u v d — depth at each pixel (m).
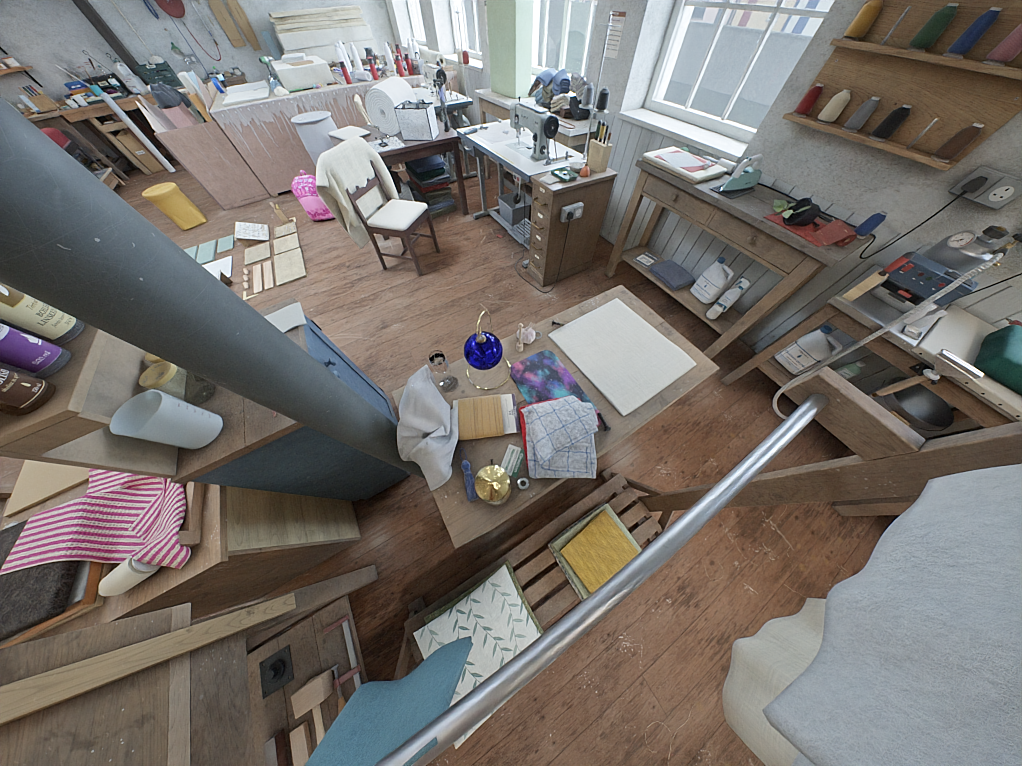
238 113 2.565
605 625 1.086
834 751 0.149
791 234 1.110
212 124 2.550
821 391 0.404
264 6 3.584
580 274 2.308
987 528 0.190
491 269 2.351
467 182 3.328
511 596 0.859
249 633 0.579
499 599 0.847
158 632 0.434
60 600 0.495
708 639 1.052
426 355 1.850
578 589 0.964
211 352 0.266
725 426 1.554
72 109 3.078
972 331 0.924
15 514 0.638
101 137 3.627
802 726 0.169
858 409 0.371
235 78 3.723
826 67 1.015
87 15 2.884
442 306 2.107
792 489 0.519
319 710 0.801
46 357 0.380
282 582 1.120
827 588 1.127
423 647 0.793
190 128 2.491
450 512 0.528
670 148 1.562
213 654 0.491
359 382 1.196
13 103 3.068
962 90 0.792
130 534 0.613
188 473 0.567
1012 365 0.754
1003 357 0.765
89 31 3.015
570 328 0.779
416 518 1.313
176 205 2.694
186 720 0.410
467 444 0.602
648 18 1.483
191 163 2.668
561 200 1.625
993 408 0.809
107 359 0.536
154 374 0.571
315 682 0.818
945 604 0.166
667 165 1.430
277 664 0.871
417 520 1.308
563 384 0.682
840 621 0.205
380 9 4.167
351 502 1.344
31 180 0.145
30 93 2.941
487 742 0.909
